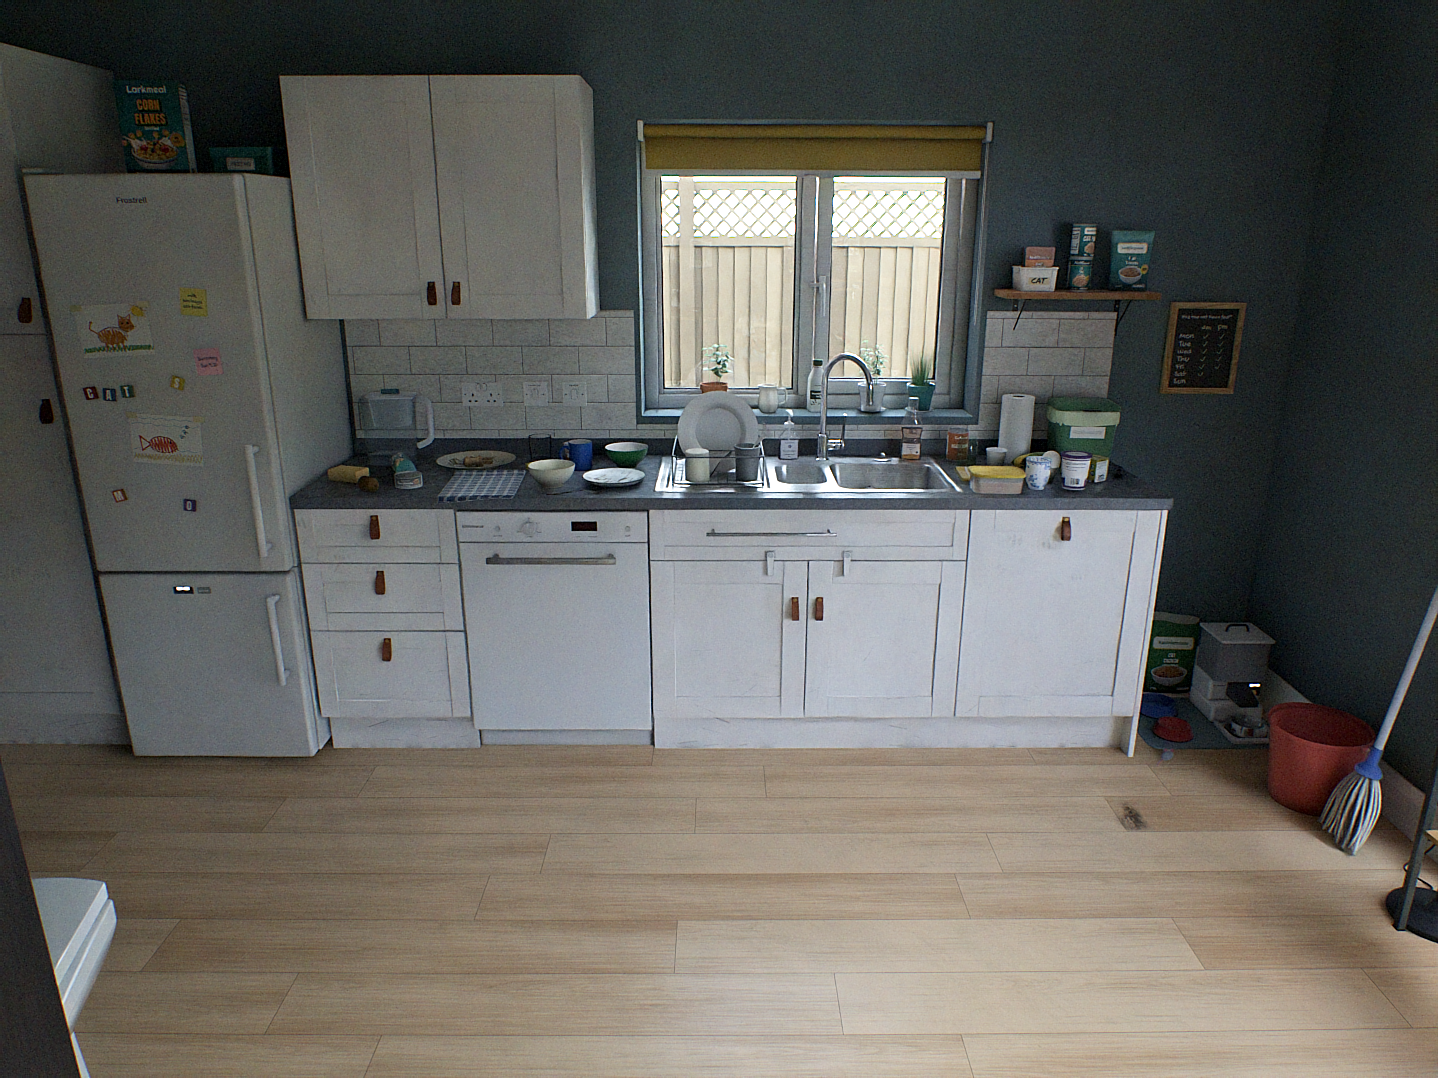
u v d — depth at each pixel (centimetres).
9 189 279.0
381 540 309.8
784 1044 215.1
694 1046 214.5
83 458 293.3
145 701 317.1
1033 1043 215.3
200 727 320.0
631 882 268.8
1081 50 323.3
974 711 327.9
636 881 269.3
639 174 344.9
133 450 292.7
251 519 299.3
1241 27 321.5
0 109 272.8
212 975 233.9
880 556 311.6
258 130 328.8
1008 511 307.5
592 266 326.7
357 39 320.9
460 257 309.7
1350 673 319.0
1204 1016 222.5
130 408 289.0
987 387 355.3
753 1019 222.0
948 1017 222.6
